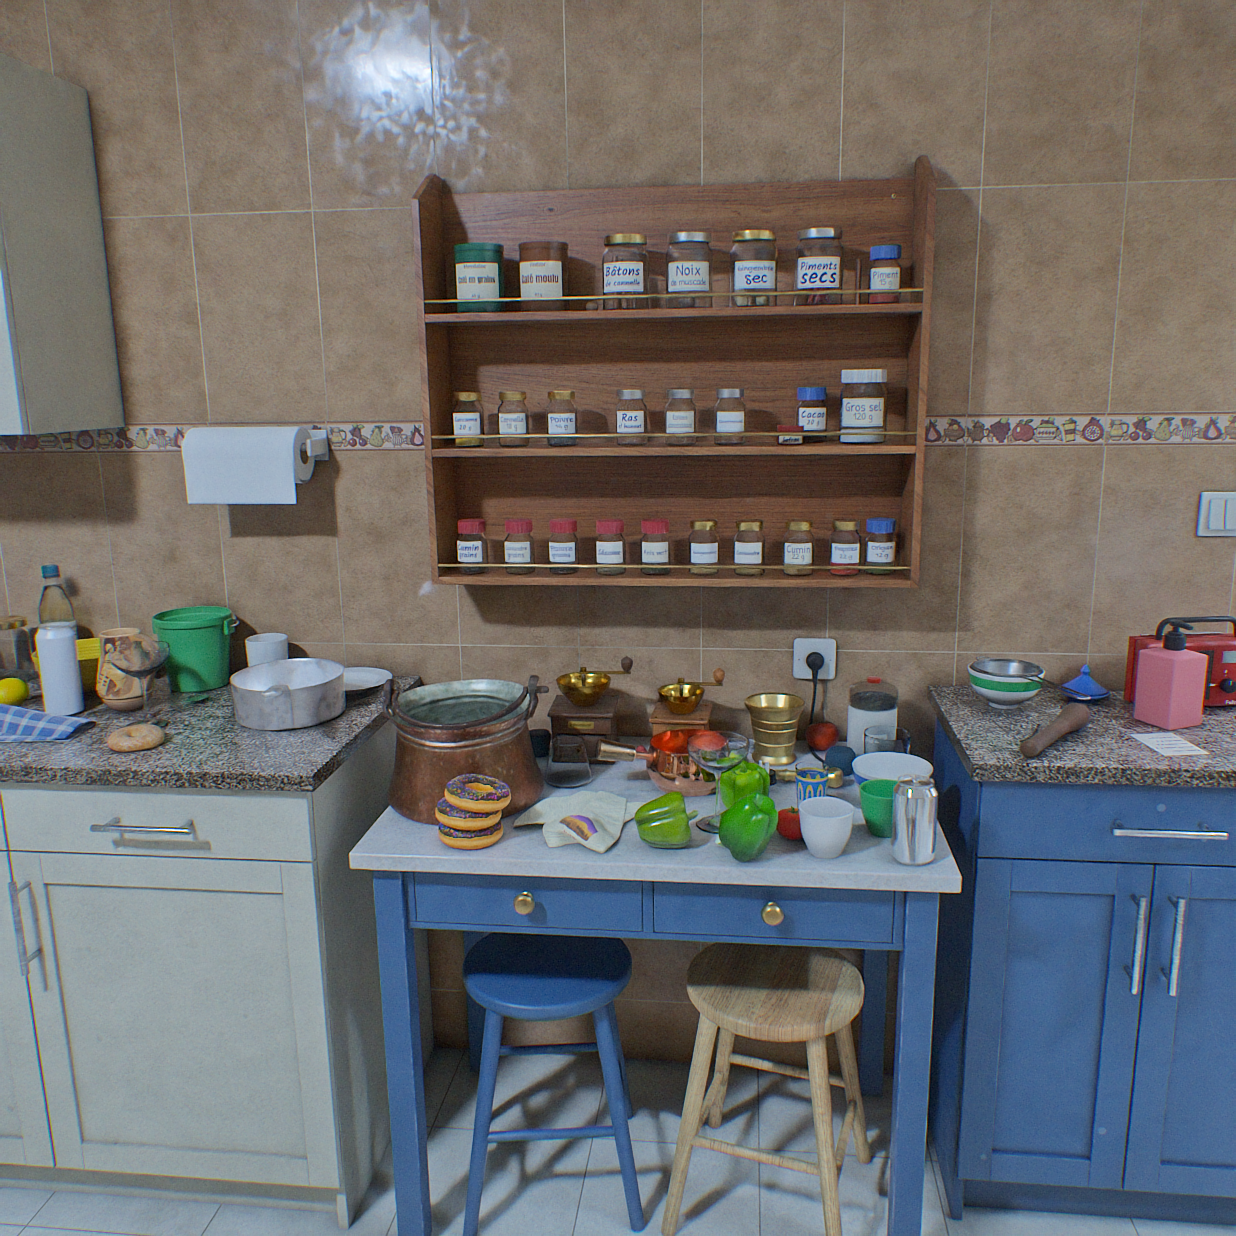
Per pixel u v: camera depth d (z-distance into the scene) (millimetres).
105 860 1797
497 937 2043
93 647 2255
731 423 1936
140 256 2133
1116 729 1853
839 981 1878
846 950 2282
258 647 2161
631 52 1947
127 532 2264
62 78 2075
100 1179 2013
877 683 2148
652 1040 2384
